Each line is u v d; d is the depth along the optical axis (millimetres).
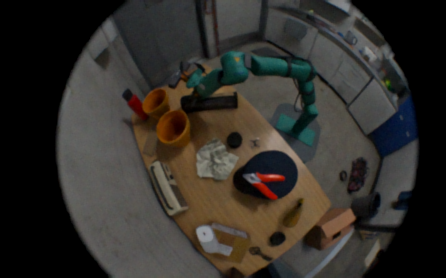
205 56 1815
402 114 528
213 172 552
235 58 320
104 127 327
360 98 1168
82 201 95
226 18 1327
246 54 329
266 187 419
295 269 886
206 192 531
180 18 952
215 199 522
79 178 114
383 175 970
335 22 886
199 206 511
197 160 563
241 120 634
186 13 925
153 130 622
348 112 1541
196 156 566
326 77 1574
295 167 484
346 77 1226
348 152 1330
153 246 250
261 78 1661
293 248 999
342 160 1298
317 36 1143
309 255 941
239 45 1970
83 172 138
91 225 86
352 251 825
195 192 530
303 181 542
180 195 489
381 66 679
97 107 291
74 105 126
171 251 305
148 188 487
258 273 705
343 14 605
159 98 605
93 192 151
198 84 443
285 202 515
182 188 533
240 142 574
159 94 584
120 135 458
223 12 1190
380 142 1173
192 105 502
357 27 593
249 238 394
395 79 516
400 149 717
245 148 591
